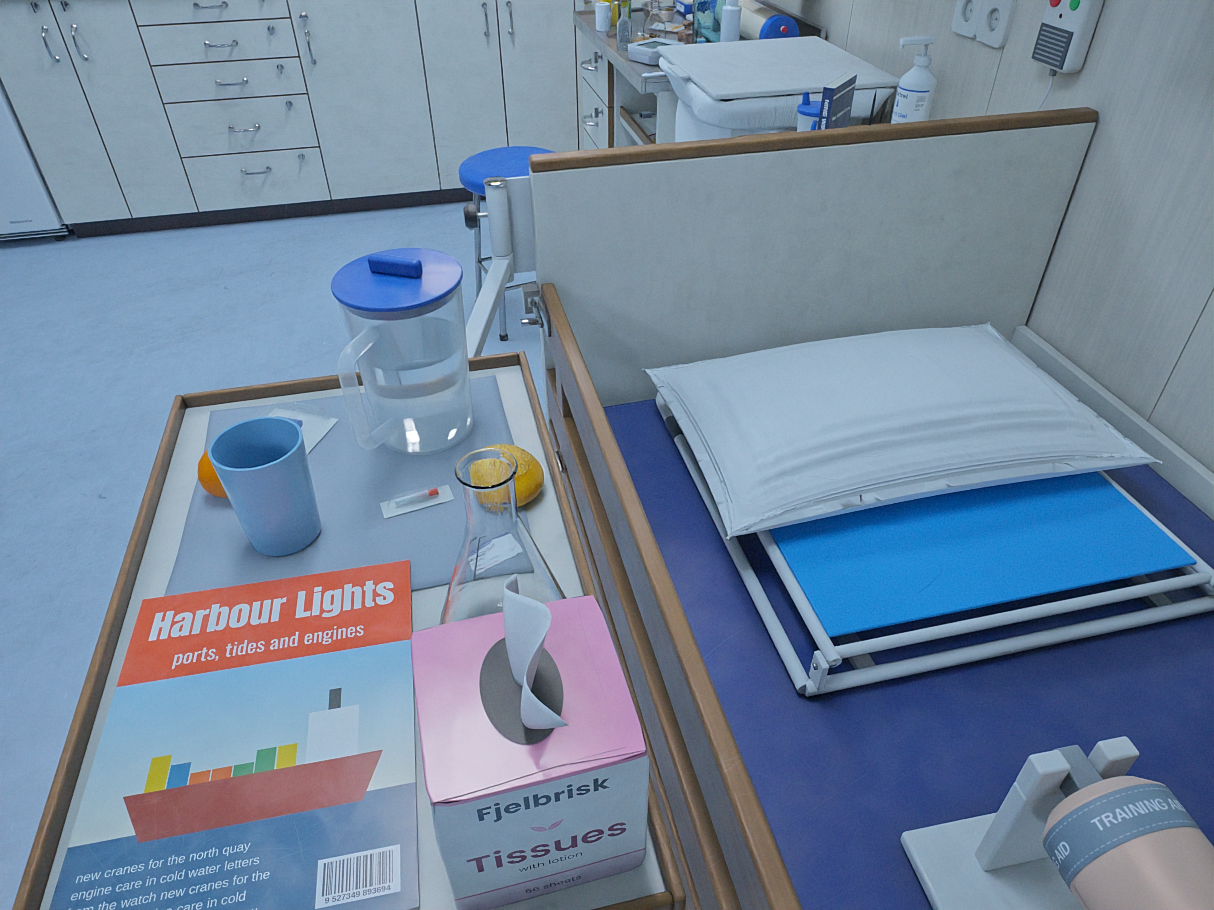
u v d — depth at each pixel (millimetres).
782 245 1326
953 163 1306
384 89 3188
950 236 1390
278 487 650
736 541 1097
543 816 425
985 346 1217
